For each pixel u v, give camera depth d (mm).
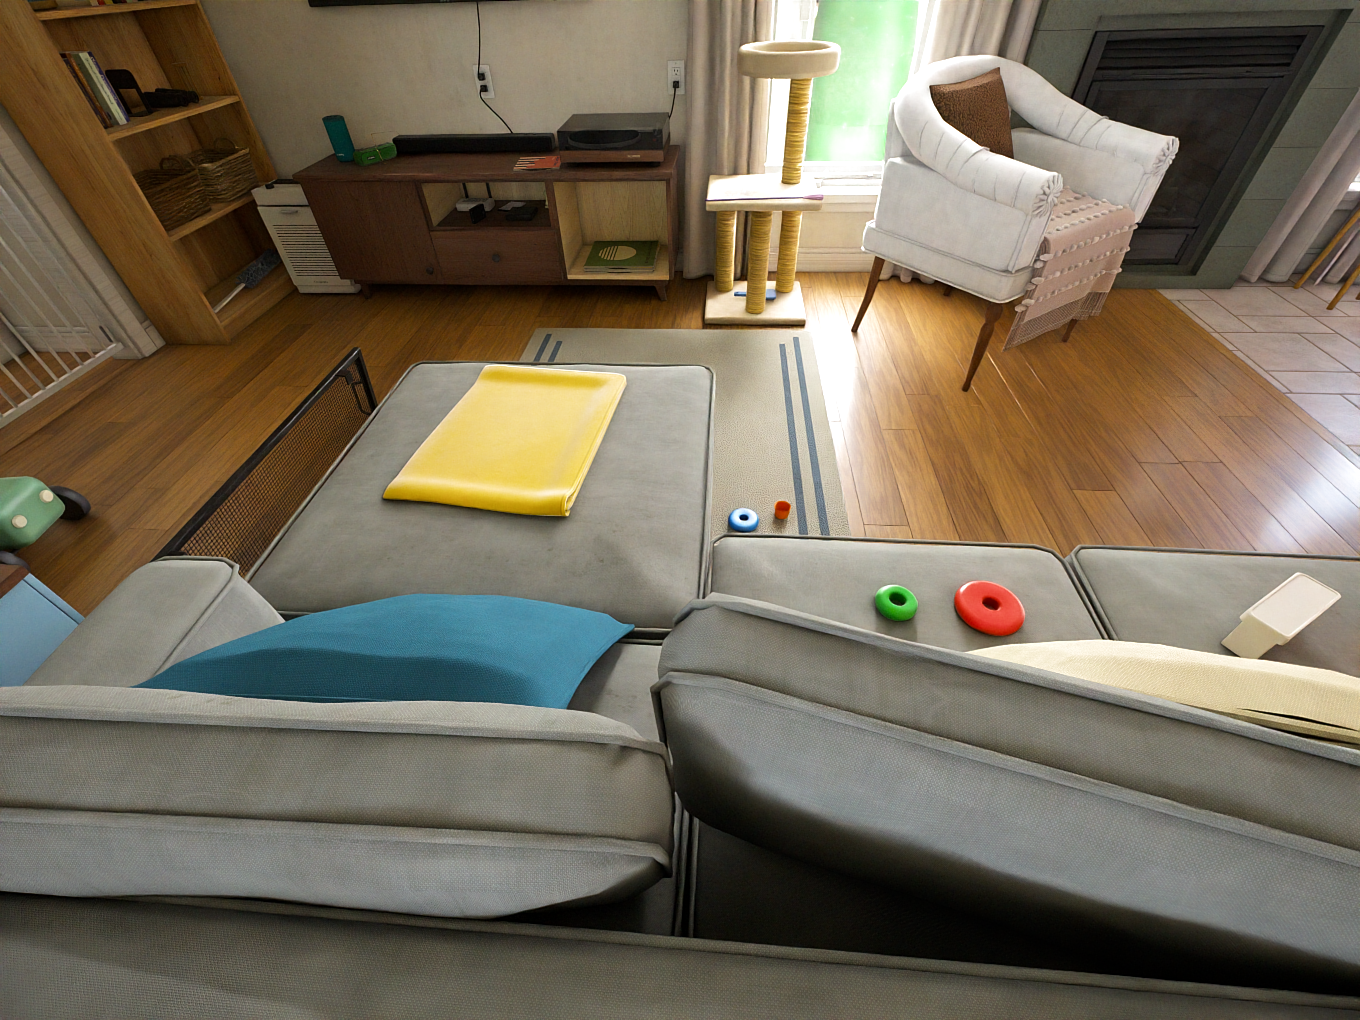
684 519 1076
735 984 343
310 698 530
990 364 2266
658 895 655
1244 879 333
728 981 344
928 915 630
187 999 343
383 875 346
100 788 355
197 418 2145
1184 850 338
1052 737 364
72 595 1554
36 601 929
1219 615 890
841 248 2872
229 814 349
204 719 377
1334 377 2137
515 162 2465
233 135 2665
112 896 392
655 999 338
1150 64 2182
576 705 807
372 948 360
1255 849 329
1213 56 2165
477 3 2312
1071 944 504
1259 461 1813
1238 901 342
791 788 414
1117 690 397
